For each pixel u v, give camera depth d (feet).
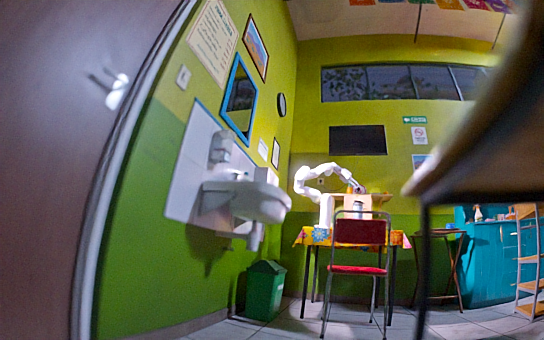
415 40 9.782
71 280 1.818
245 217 3.871
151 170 2.774
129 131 2.485
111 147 2.352
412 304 6.026
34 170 1.529
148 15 2.732
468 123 0.881
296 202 9.219
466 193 1.775
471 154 1.026
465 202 1.753
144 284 2.549
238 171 5.177
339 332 4.131
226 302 4.581
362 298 7.054
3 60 1.016
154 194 2.824
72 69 1.819
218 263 4.339
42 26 1.324
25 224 1.408
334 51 11.465
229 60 4.682
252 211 3.549
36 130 1.526
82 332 1.637
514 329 2.049
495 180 1.411
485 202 1.661
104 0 1.968
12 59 1.115
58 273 1.684
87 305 1.788
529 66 0.413
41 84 1.503
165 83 2.941
